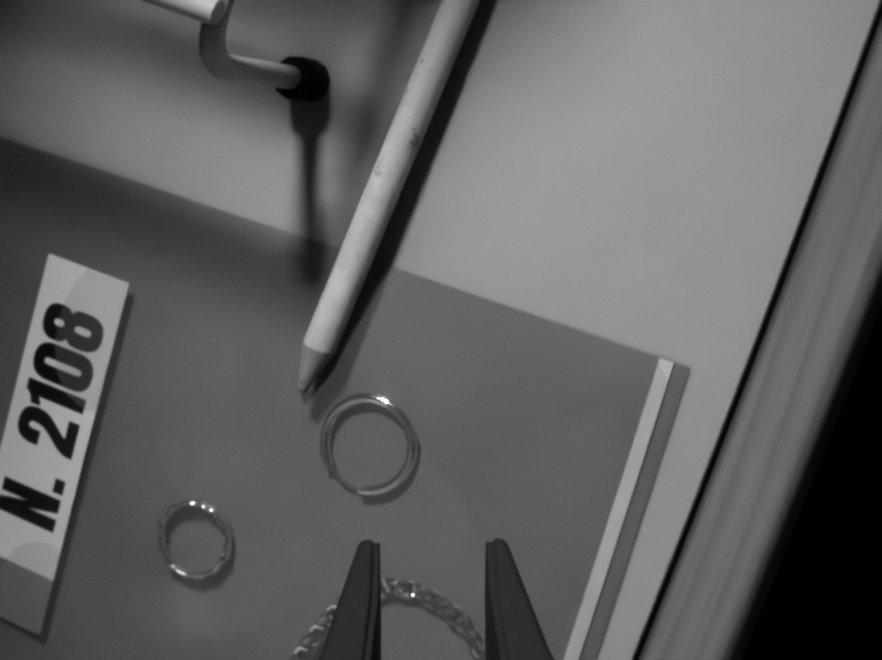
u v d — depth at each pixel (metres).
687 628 0.439
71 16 0.482
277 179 0.466
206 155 0.471
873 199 0.419
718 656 0.437
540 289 0.445
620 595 0.444
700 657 0.438
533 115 0.443
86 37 0.481
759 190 0.427
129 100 0.478
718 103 0.429
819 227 0.423
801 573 1.205
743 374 0.432
